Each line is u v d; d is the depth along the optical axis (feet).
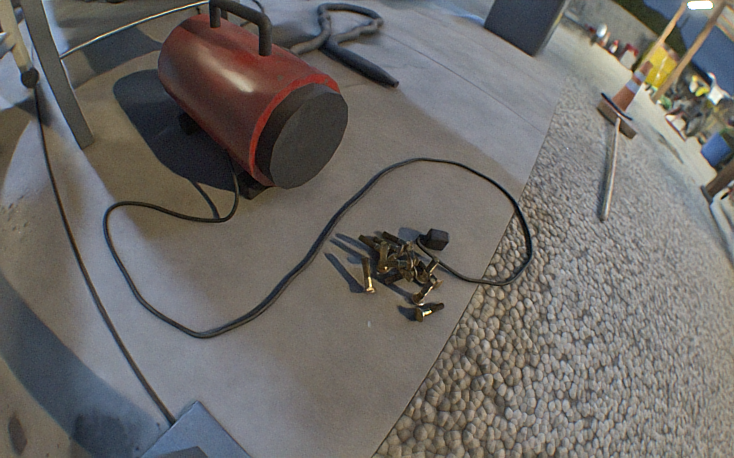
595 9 18.111
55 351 0.819
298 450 0.984
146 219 1.344
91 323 0.967
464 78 3.343
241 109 1.146
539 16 4.695
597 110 4.766
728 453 1.187
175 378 0.994
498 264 1.792
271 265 1.415
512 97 3.460
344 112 1.468
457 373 1.336
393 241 1.657
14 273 0.878
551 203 2.342
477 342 1.456
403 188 1.946
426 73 3.115
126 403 0.856
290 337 1.246
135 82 1.943
